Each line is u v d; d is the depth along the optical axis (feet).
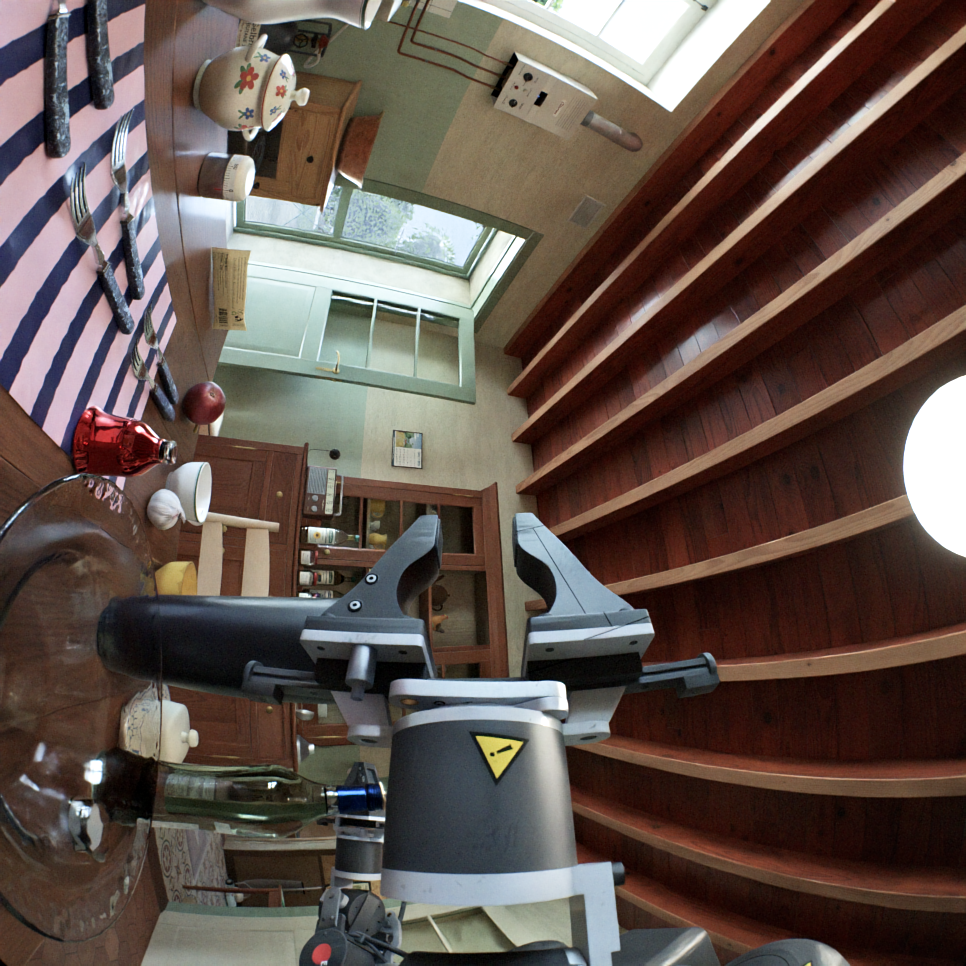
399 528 7.621
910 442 1.844
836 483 3.853
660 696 5.826
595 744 6.201
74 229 0.564
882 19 1.703
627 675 0.420
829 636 3.632
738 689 4.605
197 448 5.816
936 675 2.343
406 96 5.009
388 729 0.381
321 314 8.572
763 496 4.795
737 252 4.874
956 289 2.381
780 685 4.056
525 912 5.765
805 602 4.013
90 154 0.505
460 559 7.900
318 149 4.662
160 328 1.261
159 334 1.264
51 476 0.688
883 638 3.015
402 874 0.236
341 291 9.001
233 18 0.758
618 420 6.904
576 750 7.385
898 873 1.674
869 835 2.292
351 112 4.784
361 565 7.063
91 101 0.412
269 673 0.431
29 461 0.590
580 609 0.476
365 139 4.827
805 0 2.530
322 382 8.897
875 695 2.915
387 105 5.121
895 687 2.731
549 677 0.419
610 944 0.193
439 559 0.604
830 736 3.245
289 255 8.957
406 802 0.287
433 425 9.729
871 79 2.526
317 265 9.200
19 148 0.292
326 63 4.237
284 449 6.477
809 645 3.838
